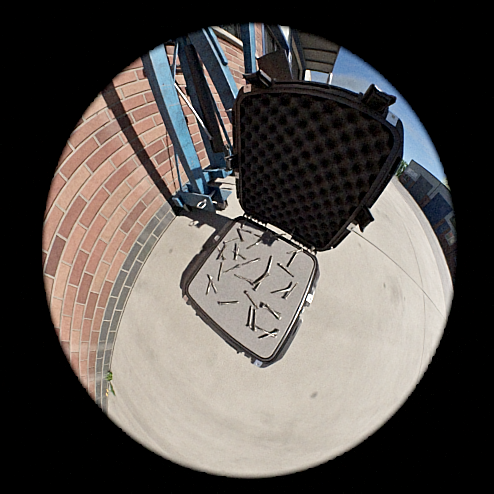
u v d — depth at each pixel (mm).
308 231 330
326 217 254
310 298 299
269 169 261
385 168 66
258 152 241
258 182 328
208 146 484
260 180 325
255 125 184
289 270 344
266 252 379
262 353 235
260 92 98
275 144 198
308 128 127
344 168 143
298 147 177
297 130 142
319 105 74
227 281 343
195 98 207
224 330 278
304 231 346
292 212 327
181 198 533
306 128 132
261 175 290
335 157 146
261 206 386
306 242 361
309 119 112
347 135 90
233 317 290
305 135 145
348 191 168
